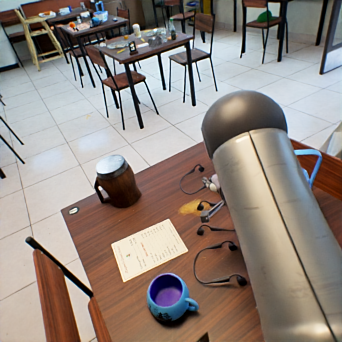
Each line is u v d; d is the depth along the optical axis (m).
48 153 2.985
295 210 0.241
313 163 1.083
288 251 0.229
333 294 0.211
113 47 3.004
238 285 0.779
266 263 0.236
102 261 0.907
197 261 0.853
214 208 0.640
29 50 6.219
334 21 3.056
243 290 0.767
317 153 0.802
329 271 0.220
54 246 1.976
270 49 4.366
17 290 1.757
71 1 6.131
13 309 1.666
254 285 0.248
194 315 0.736
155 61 4.849
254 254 0.247
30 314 1.624
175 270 0.841
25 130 3.504
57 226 2.122
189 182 1.137
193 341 0.692
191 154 1.285
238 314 0.723
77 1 6.179
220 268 0.825
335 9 2.983
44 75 5.177
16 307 1.672
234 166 0.274
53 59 5.455
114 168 0.989
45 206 2.323
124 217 1.041
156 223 0.994
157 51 2.730
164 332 0.717
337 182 1.027
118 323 0.751
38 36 5.839
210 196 1.057
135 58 2.652
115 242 0.958
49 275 0.880
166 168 1.233
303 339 0.205
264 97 0.293
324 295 0.211
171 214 1.016
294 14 4.387
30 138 3.316
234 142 0.279
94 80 4.574
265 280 0.235
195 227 0.954
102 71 4.822
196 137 2.781
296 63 3.788
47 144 3.142
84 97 4.068
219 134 0.290
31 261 1.909
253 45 4.645
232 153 0.278
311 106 2.889
